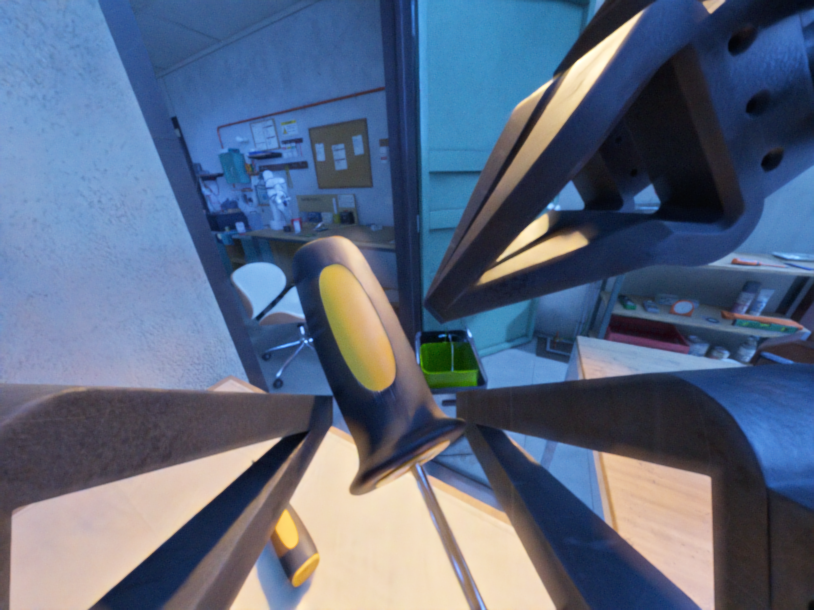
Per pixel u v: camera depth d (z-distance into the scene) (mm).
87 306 402
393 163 1302
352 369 80
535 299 1918
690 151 54
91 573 286
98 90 376
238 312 613
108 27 374
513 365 1838
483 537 304
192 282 521
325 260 109
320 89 2259
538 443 1294
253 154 2757
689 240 57
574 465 1189
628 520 316
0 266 330
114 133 397
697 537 298
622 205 84
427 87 1102
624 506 329
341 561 289
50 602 266
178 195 478
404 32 1058
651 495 339
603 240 63
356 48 1989
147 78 418
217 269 558
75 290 388
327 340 87
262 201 2967
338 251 113
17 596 270
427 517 324
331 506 339
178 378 526
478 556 289
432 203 1348
